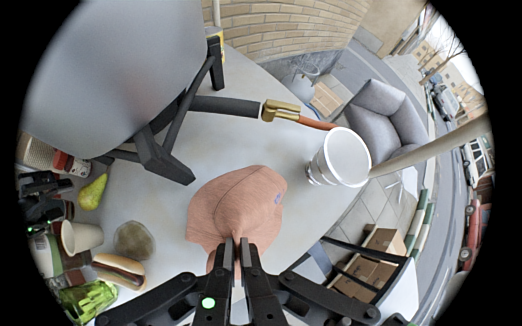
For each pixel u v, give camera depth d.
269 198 0.143
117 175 0.211
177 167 0.155
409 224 1.097
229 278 0.058
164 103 0.110
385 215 1.112
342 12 0.611
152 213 0.202
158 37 0.060
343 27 0.814
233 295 0.174
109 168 0.212
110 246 0.165
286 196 0.234
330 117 1.394
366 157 0.168
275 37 0.692
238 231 0.100
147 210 0.202
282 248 0.207
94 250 0.150
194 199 0.163
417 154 0.107
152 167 0.114
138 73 0.067
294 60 1.030
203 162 0.239
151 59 0.068
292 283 0.055
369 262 0.688
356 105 0.922
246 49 0.684
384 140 0.786
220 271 0.061
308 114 0.292
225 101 0.188
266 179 0.166
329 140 0.192
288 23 0.612
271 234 0.190
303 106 0.298
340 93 1.565
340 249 0.986
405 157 0.127
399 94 0.714
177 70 0.099
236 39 0.581
